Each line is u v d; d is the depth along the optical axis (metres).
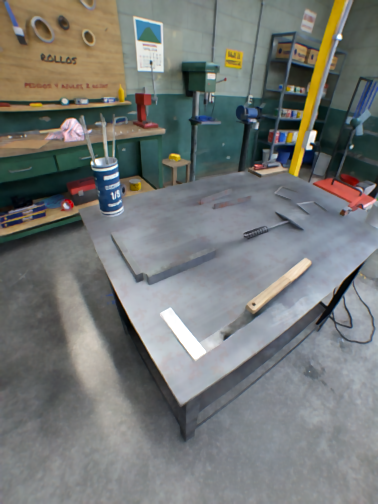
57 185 2.291
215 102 2.842
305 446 0.968
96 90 1.997
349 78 3.339
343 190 1.504
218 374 0.433
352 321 1.556
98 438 0.940
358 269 1.157
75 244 2.015
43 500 0.796
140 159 2.652
